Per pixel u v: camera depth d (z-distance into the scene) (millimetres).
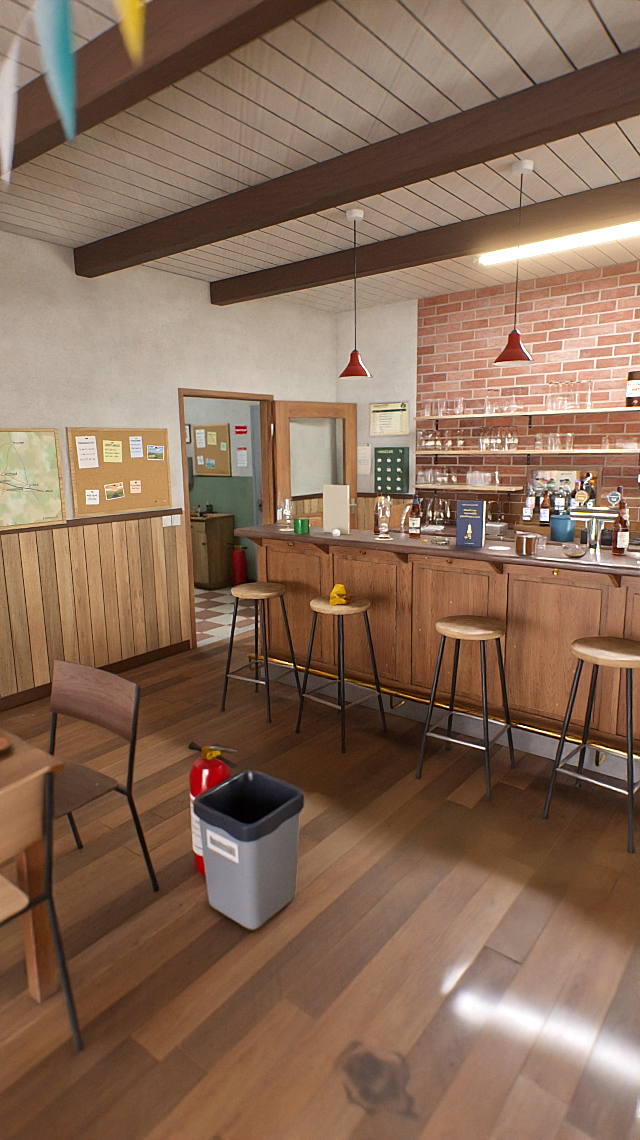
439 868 2565
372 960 2117
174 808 3016
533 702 3450
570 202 3427
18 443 4057
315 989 2009
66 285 4206
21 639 4221
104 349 4464
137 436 4728
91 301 4353
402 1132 1597
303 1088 1706
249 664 4261
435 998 1971
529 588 3362
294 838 2330
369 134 2726
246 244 4174
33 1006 1970
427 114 2571
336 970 2079
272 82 2333
